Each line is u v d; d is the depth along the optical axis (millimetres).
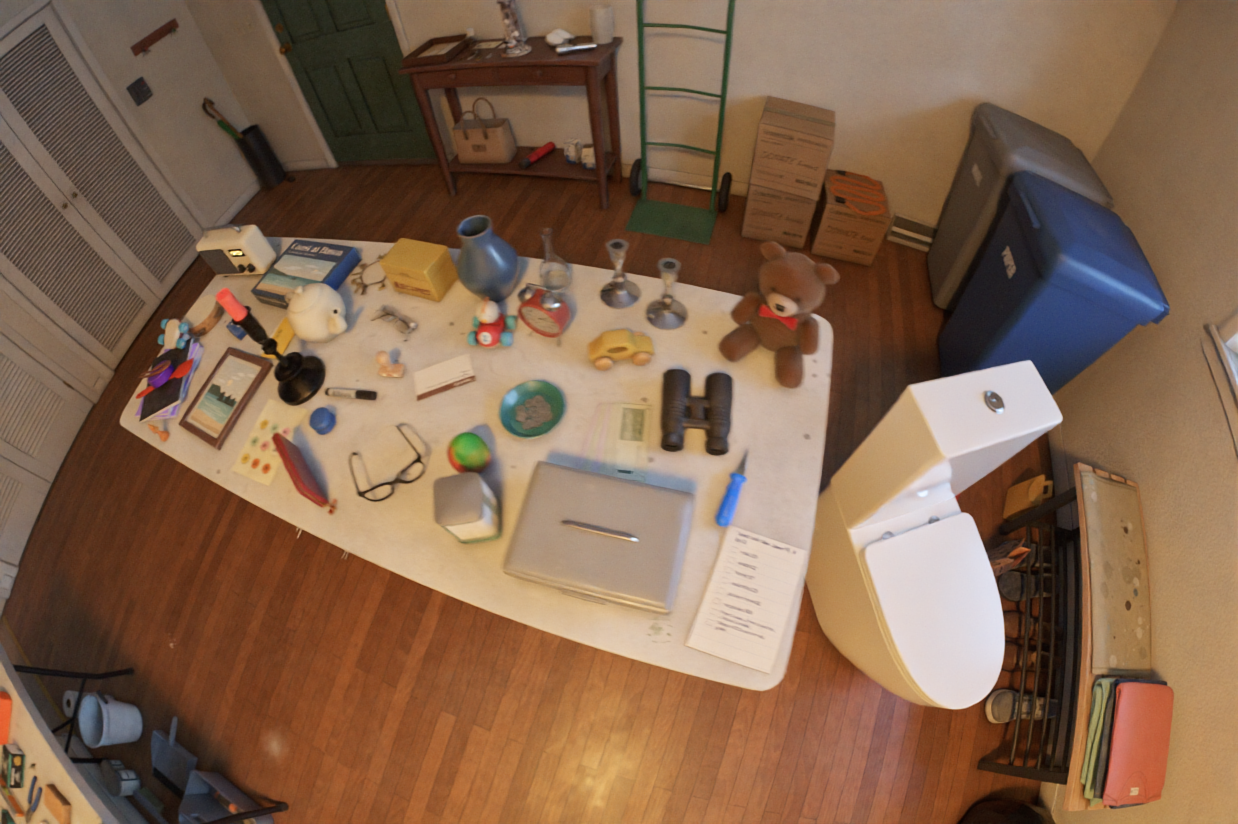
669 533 692
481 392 928
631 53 1765
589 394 910
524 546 696
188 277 2453
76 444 1904
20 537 1561
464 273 938
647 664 1347
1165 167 855
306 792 1164
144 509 1675
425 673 1359
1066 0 830
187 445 929
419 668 1366
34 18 776
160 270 2295
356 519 822
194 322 1072
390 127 2449
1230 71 428
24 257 1346
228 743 1224
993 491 1491
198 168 2289
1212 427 722
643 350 909
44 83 1047
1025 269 1080
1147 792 536
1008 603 1301
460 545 791
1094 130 1171
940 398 748
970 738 1120
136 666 1336
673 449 841
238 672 1350
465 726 1281
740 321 868
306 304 925
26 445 1583
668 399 841
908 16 1214
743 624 702
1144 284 826
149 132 1833
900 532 1080
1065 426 1468
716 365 923
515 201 2367
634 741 1243
